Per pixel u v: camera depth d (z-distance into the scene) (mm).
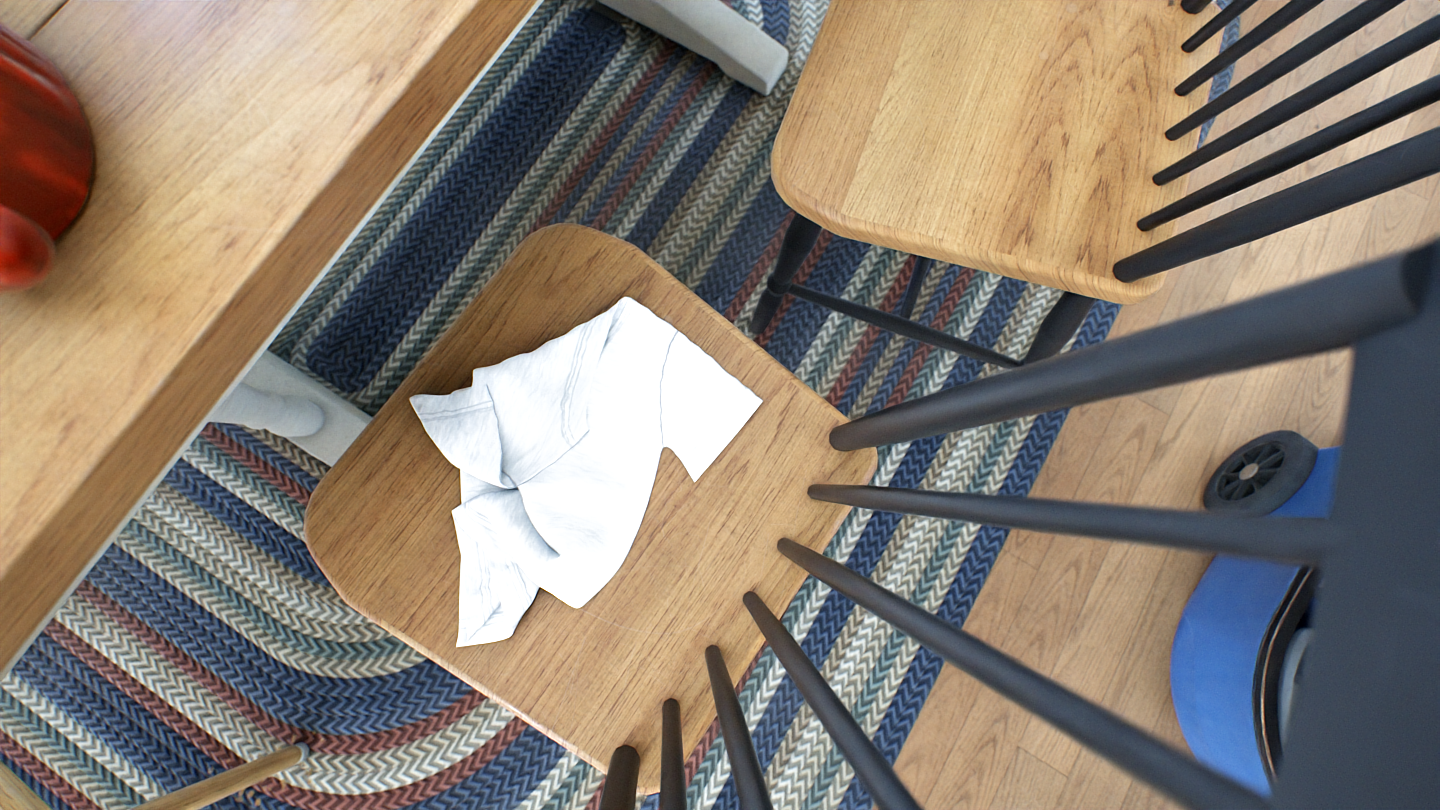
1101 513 210
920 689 951
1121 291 612
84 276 293
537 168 1141
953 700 952
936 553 994
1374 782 112
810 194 629
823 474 569
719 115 1165
